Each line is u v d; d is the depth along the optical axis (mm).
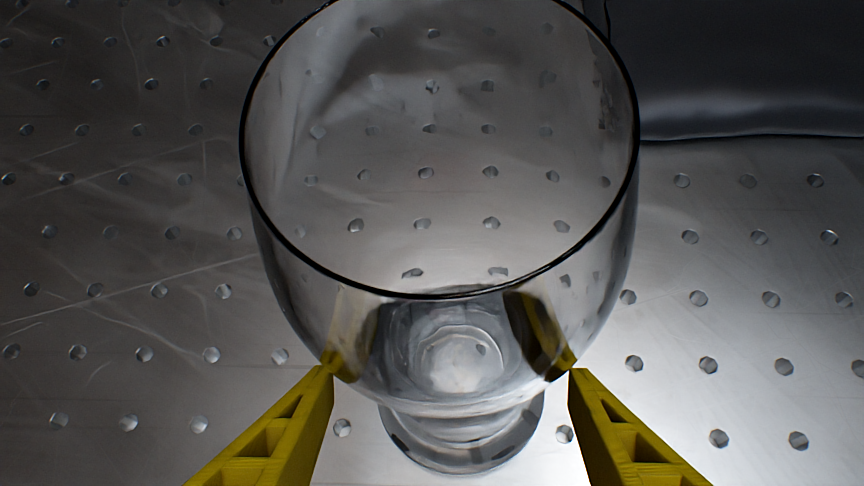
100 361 257
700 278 258
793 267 258
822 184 273
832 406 235
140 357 261
